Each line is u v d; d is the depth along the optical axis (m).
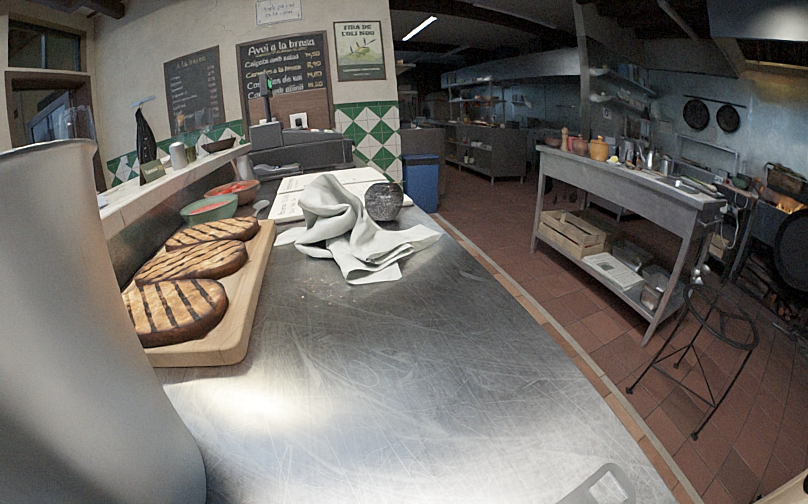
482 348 0.230
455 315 0.275
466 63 7.007
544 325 1.389
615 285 1.269
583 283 1.666
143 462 0.077
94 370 0.066
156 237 0.515
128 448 0.071
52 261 0.052
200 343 0.229
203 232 0.448
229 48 2.031
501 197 3.537
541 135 4.702
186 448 0.124
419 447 0.158
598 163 1.233
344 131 2.596
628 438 0.113
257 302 0.323
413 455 0.153
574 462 0.117
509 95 6.248
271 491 0.132
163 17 1.680
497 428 0.159
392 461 0.151
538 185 1.892
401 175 2.873
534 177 4.653
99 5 1.100
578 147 1.387
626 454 0.103
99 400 0.064
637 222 2.572
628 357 1.012
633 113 2.567
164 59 1.910
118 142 2.156
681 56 1.483
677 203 0.754
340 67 2.299
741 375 0.492
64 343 0.053
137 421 0.084
